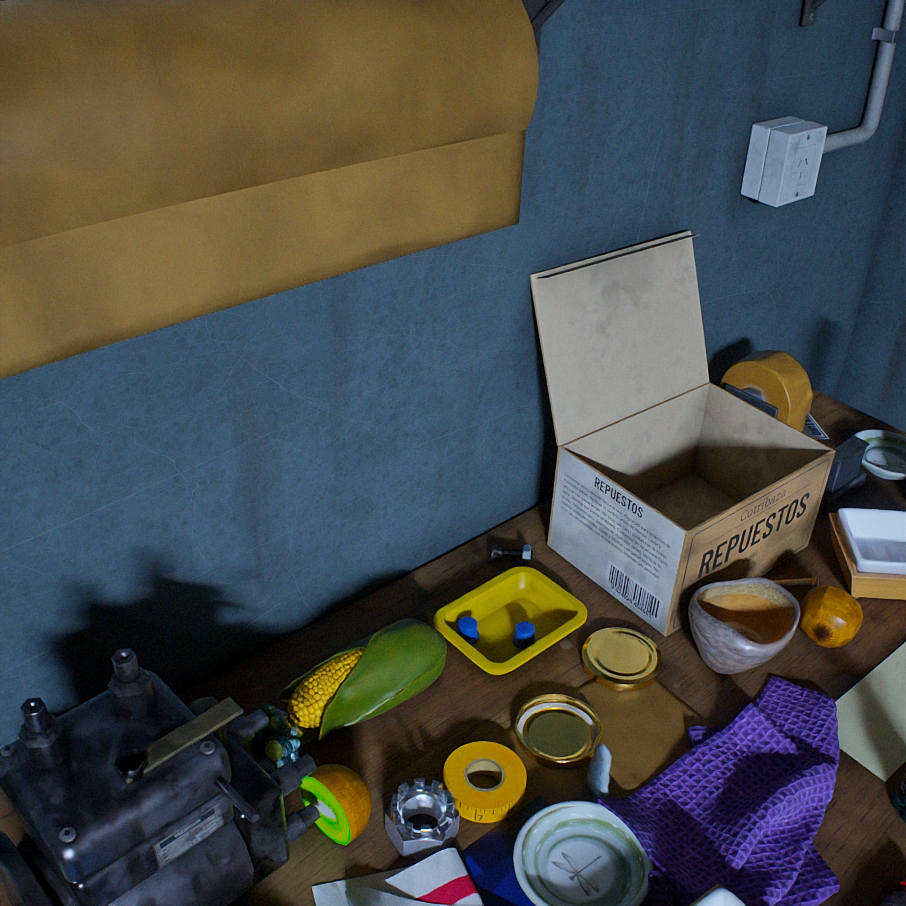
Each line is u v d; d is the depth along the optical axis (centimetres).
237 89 42.3
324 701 71.7
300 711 71.5
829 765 70.7
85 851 46.9
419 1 48.8
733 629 77.0
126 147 39.7
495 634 84.4
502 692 79.1
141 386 63.4
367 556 86.9
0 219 37.5
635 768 72.9
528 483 99.1
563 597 86.0
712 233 102.1
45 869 51.3
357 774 66.6
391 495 85.5
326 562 83.6
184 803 51.0
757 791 69.9
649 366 95.1
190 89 40.9
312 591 84.0
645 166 89.3
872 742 75.2
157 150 40.7
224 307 47.5
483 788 71.0
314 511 79.8
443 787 69.9
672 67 85.6
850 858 66.2
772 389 103.5
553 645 83.9
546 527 98.0
